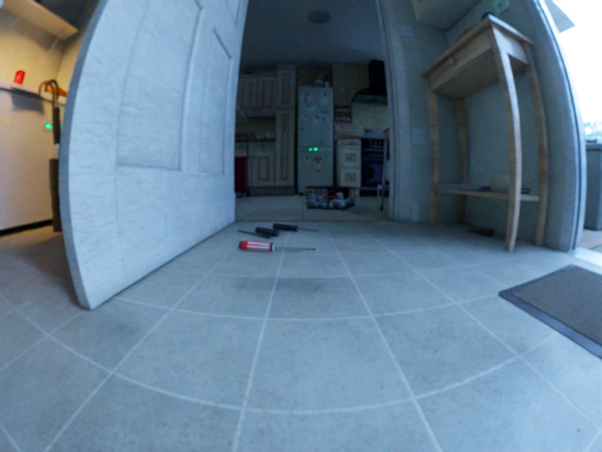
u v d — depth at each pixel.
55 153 0.682
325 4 1.961
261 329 0.263
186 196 0.576
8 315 0.102
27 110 0.469
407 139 1.019
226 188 0.930
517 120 0.454
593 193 0.613
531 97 0.473
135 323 0.228
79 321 0.187
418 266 0.478
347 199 1.782
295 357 0.213
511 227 0.505
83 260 0.217
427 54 0.971
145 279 0.370
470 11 0.669
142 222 0.379
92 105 0.212
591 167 0.611
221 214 0.871
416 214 1.079
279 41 2.810
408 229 0.908
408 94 1.004
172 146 0.489
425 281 0.395
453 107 1.016
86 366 0.123
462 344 0.201
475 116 0.894
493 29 0.408
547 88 0.420
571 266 0.308
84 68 0.172
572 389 0.062
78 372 0.109
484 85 0.710
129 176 0.333
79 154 0.206
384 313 0.298
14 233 0.492
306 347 0.231
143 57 0.307
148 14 0.272
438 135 0.948
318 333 0.258
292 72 3.213
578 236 0.387
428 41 0.958
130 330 0.211
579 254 0.354
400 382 0.166
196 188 0.639
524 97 0.550
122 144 0.313
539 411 0.069
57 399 0.063
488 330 0.212
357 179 3.196
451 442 0.085
